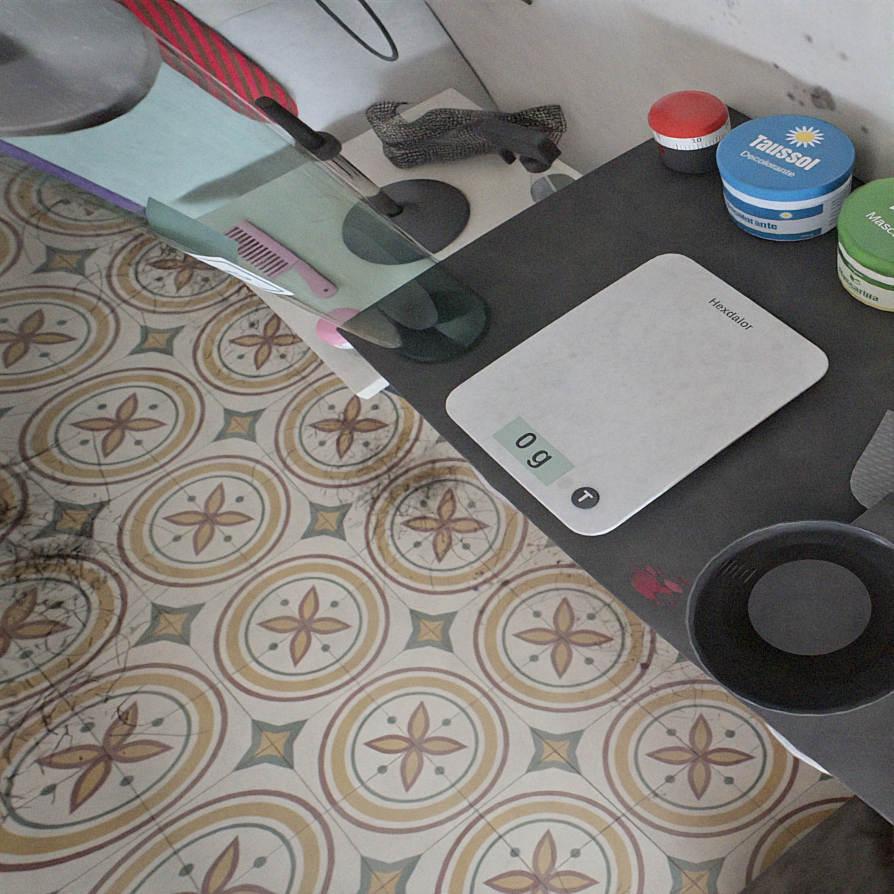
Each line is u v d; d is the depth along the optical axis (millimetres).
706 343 419
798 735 355
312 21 757
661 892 1041
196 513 1277
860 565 369
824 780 1099
